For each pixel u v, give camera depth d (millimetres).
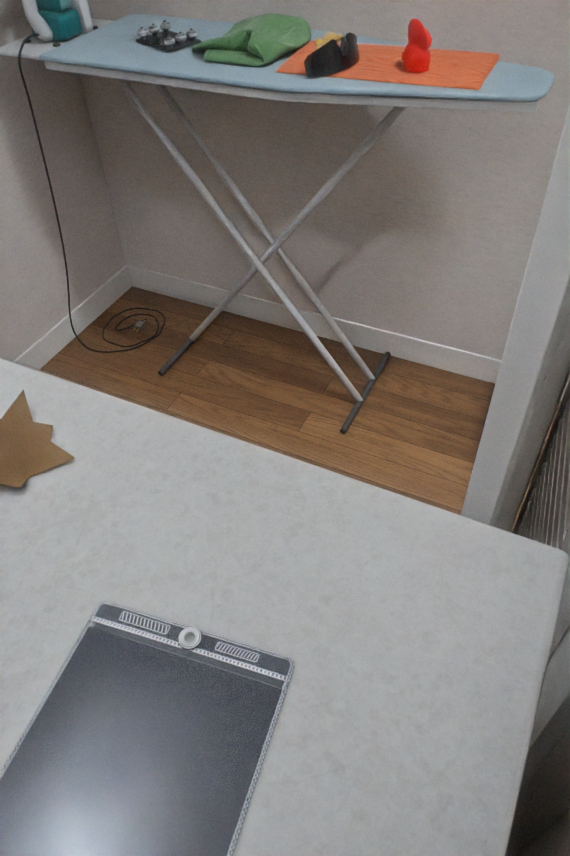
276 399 1884
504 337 1779
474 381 1902
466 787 285
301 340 2070
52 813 284
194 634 338
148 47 1399
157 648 336
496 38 1313
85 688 323
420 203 1626
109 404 466
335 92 1185
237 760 296
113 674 327
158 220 2064
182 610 350
